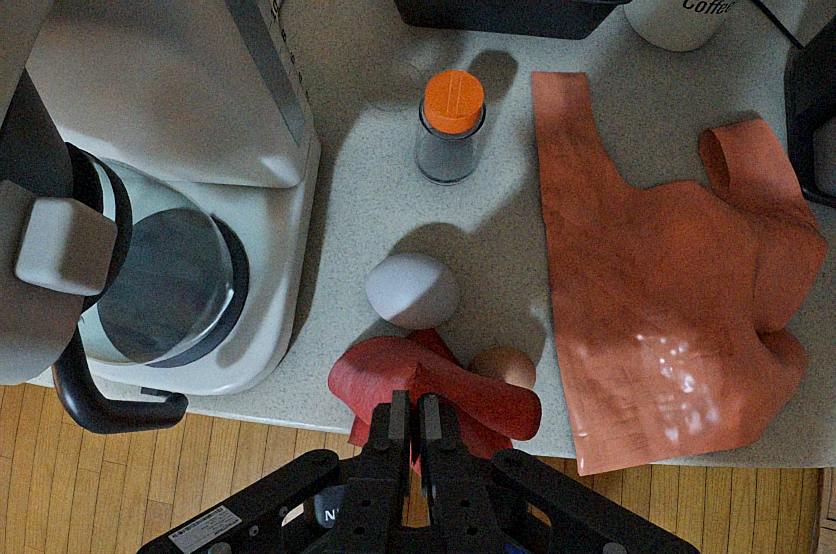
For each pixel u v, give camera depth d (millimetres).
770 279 345
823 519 1022
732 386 333
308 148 388
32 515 1220
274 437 1256
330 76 463
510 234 416
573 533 104
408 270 348
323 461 127
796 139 410
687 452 360
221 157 333
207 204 387
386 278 351
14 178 142
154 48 214
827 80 366
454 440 138
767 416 336
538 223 417
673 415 366
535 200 423
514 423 181
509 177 429
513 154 434
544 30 451
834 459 355
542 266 408
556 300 394
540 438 374
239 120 279
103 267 130
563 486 115
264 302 365
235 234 379
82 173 218
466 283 407
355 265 415
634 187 422
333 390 364
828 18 466
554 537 110
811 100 389
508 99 448
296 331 403
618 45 460
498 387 190
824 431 361
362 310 405
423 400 166
